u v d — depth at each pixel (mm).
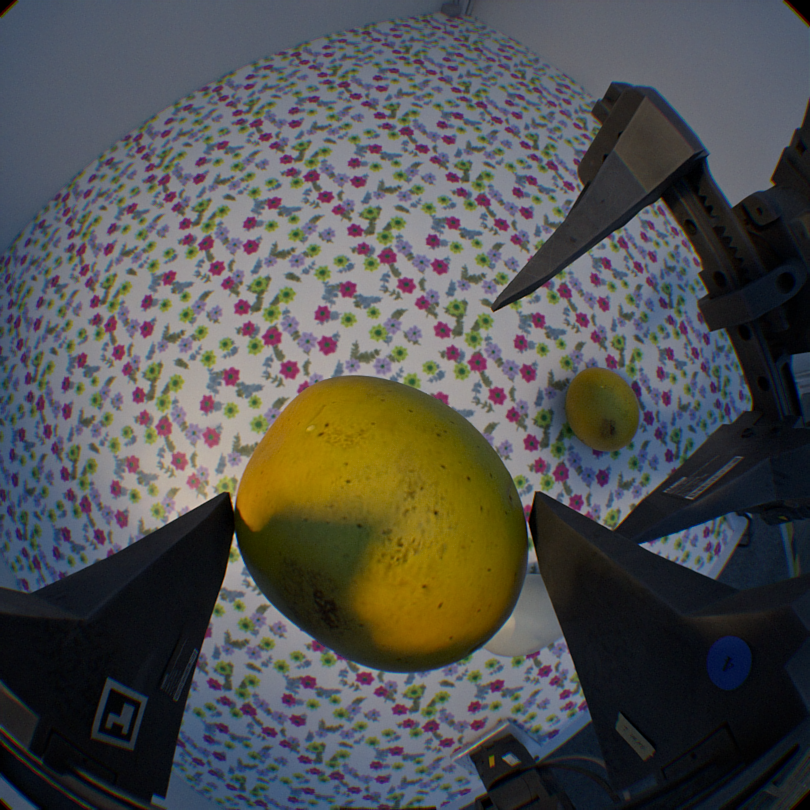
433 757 309
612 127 89
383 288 368
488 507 81
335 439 82
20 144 206
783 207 71
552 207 407
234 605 314
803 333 76
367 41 426
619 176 83
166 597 60
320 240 367
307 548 73
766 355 89
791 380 88
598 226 86
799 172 67
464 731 318
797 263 64
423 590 71
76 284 330
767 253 79
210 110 378
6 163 207
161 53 271
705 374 408
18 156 219
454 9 443
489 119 419
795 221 64
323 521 74
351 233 372
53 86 178
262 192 368
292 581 73
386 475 77
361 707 312
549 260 90
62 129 253
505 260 388
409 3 413
